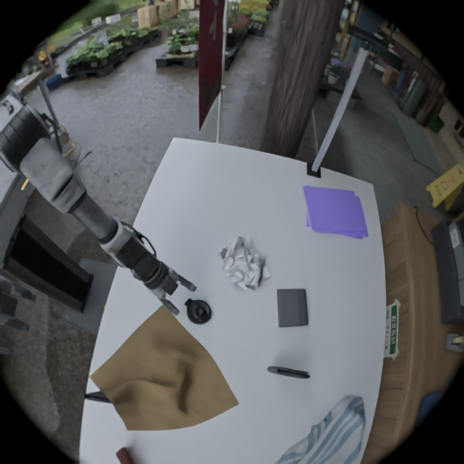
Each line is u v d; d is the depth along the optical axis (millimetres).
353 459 404
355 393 536
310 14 569
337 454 430
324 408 520
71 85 2724
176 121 2185
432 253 716
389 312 767
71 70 2640
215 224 762
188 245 724
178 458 435
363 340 614
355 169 2067
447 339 543
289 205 814
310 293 679
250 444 470
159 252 708
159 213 768
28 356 1107
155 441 455
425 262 695
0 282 229
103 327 591
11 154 209
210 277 685
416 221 780
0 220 327
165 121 2182
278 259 722
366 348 602
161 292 524
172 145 913
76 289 1045
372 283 701
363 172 2063
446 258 633
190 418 499
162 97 2402
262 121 2258
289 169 891
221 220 770
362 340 614
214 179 843
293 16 614
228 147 922
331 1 486
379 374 559
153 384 491
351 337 619
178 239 731
